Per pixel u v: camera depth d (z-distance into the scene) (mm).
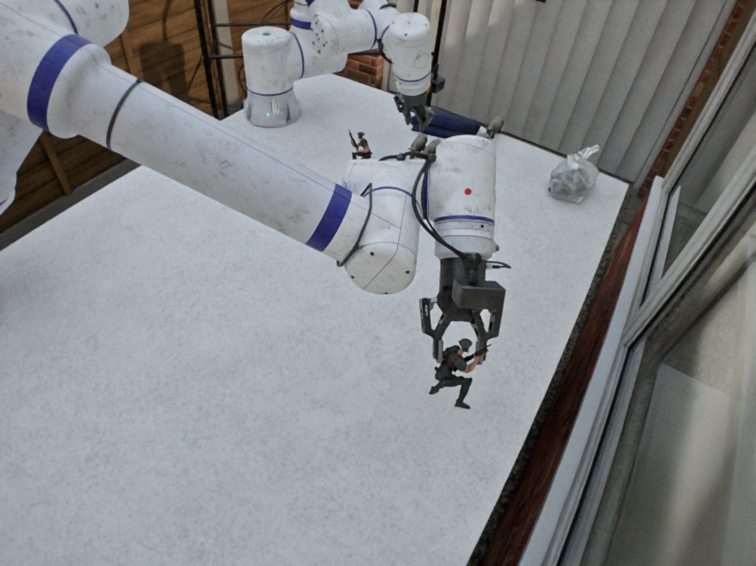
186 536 716
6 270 1068
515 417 899
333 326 1022
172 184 1329
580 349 1905
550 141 3260
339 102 1721
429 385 938
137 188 1308
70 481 756
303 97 1732
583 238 1280
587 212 1363
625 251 2013
